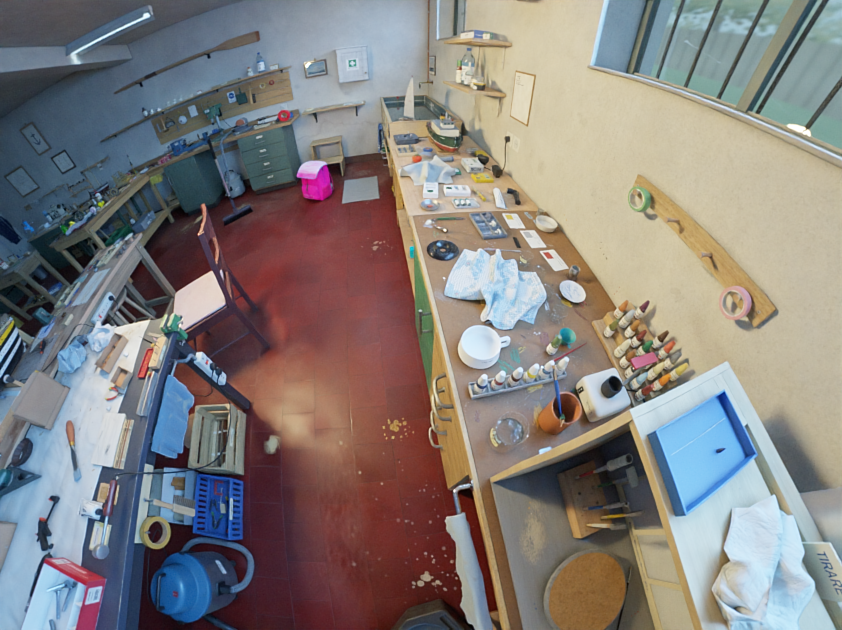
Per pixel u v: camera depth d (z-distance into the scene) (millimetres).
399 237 2330
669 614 240
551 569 380
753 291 317
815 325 209
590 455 524
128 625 280
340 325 1783
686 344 527
